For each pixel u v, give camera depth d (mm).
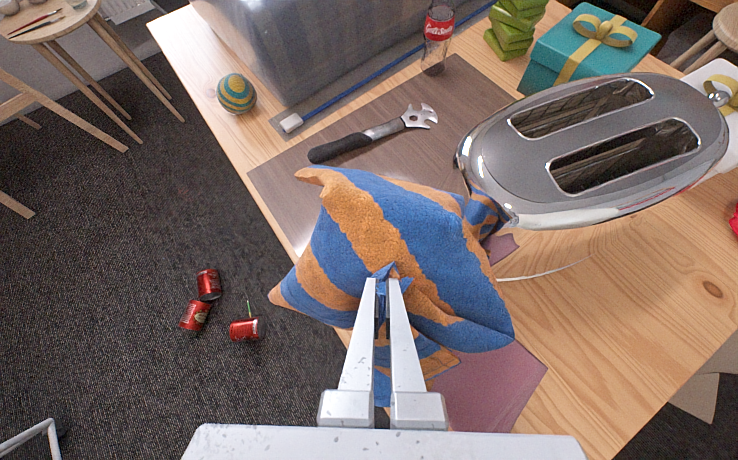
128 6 1723
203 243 1443
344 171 241
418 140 541
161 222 1506
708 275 417
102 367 1242
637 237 445
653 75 322
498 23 576
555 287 424
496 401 367
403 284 175
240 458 80
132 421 1154
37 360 1270
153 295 1354
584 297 416
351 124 566
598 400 367
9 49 1649
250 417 1134
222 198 1540
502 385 374
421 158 524
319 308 244
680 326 394
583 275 428
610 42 473
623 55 461
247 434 85
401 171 516
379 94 596
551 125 371
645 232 448
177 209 1531
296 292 241
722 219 448
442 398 101
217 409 1152
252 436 84
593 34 482
